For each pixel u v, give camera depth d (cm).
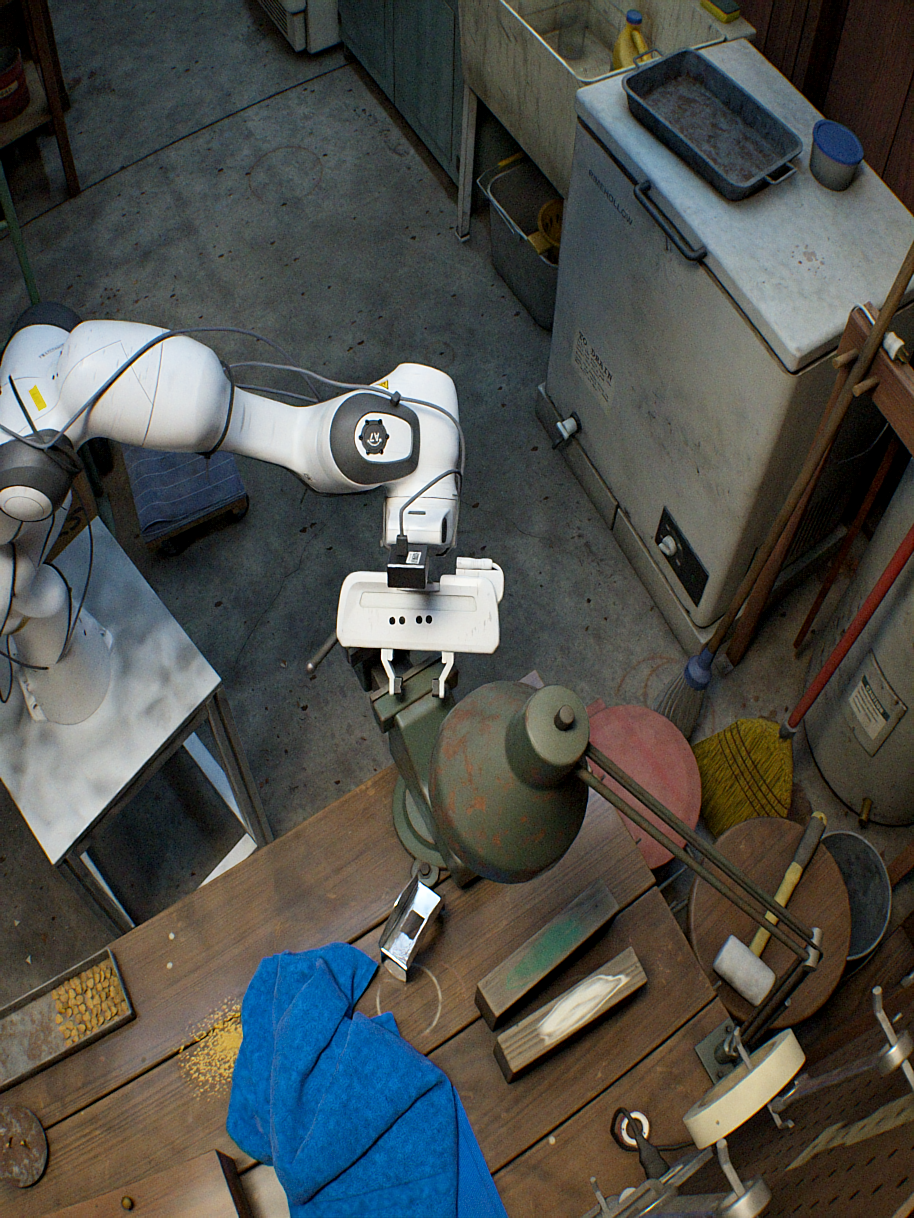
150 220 312.6
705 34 227.8
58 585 141.4
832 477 222.2
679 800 190.7
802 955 85.4
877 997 42.0
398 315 294.0
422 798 127.1
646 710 200.1
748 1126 90.3
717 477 206.4
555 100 221.8
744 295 174.1
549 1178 115.5
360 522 262.4
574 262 227.2
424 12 276.9
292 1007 117.5
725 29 223.2
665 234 190.1
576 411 255.2
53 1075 118.0
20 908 214.6
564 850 82.7
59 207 317.2
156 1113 117.1
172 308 294.8
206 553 257.4
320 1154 110.2
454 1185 113.3
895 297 145.1
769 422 183.0
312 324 291.9
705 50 207.4
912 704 190.5
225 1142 116.1
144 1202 102.0
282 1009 120.8
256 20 366.6
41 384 100.6
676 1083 120.8
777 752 199.6
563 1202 114.1
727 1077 79.1
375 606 119.8
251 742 235.4
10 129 290.1
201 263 303.3
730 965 149.0
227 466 249.3
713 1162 86.0
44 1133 114.4
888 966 209.4
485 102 255.0
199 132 333.2
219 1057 121.0
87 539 171.7
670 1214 48.3
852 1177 39.7
